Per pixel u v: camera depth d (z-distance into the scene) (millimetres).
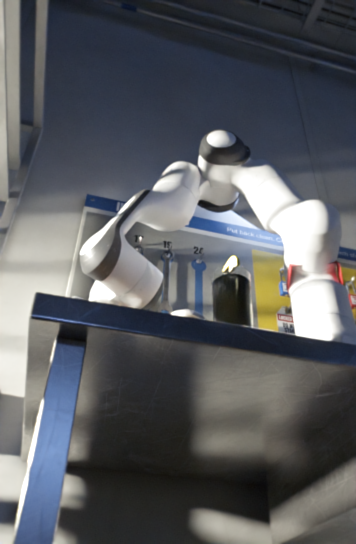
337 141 2100
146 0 2356
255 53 2391
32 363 685
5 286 1245
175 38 2267
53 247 1359
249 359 669
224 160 1157
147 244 1436
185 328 647
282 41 2499
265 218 1118
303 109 2183
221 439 895
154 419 829
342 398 758
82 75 1892
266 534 1050
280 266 1528
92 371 701
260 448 927
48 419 564
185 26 2366
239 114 2022
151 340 634
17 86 1184
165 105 1919
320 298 926
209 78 2132
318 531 849
